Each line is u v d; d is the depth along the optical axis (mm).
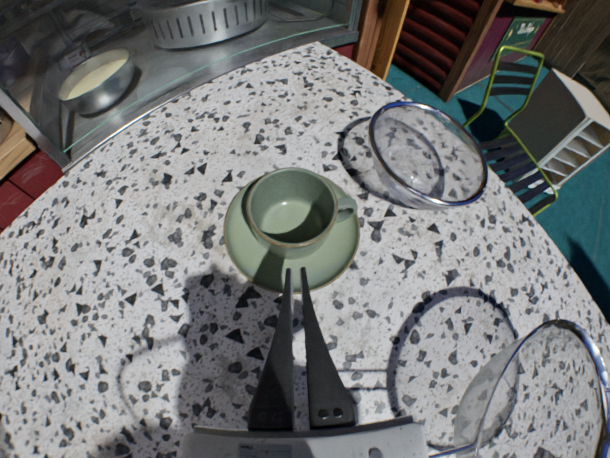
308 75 422
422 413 213
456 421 172
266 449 87
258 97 389
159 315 246
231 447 87
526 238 305
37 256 258
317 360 133
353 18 591
